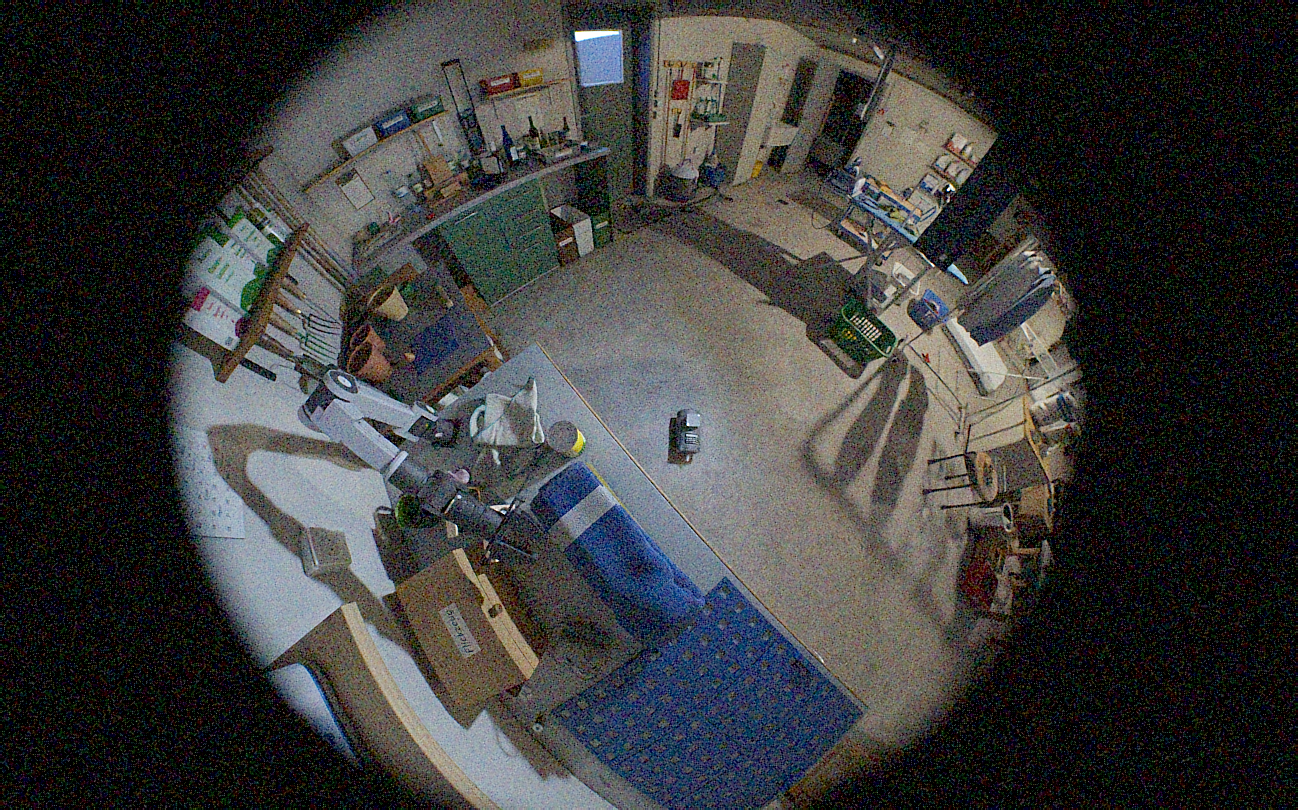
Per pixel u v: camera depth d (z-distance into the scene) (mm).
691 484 1385
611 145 2118
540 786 206
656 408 1587
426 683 275
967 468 1248
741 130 2245
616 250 2274
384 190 1110
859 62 1452
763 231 2455
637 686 390
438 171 1182
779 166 3574
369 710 87
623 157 2317
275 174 449
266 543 189
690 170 2330
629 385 1659
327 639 112
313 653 99
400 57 559
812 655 390
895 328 1873
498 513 393
